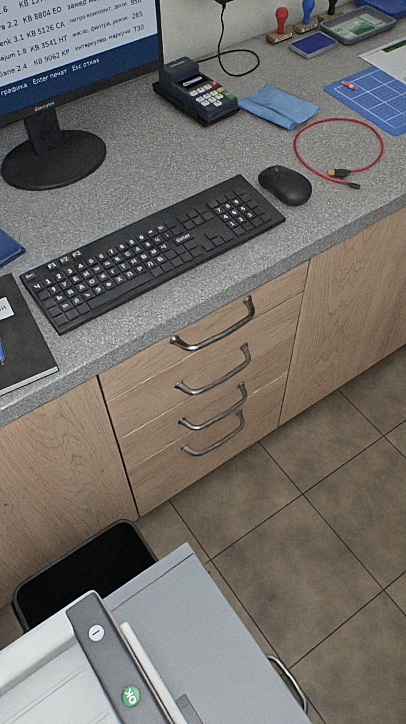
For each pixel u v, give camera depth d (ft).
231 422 4.622
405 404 6.067
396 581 5.041
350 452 5.754
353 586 5.020
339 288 4.104
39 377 2.687
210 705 2.502
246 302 3.431
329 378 5.268
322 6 4.733
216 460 5.006
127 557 4.678
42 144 3.546
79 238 3.234
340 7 4.794
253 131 3.803
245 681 2.554
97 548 4.227
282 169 3.385
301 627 4.834
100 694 1.953
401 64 4.254
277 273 3.205
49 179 3.482
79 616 1.987
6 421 2.684
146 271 3.012
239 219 3.223
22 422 2.984
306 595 4.980
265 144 3.720
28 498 3.553
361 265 4.058
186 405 3.949
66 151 3.608
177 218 3.211
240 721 2.467
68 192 3.463
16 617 4.898
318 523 5.343
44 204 3.402
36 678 1.982
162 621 2.698
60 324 2.812
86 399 3.185
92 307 2.871
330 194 3.432
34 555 4.162
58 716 1.917
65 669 1.997
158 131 3.812
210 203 3.279
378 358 5.708
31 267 3.108
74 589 4.477
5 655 1.922
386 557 5.160
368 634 4.799
